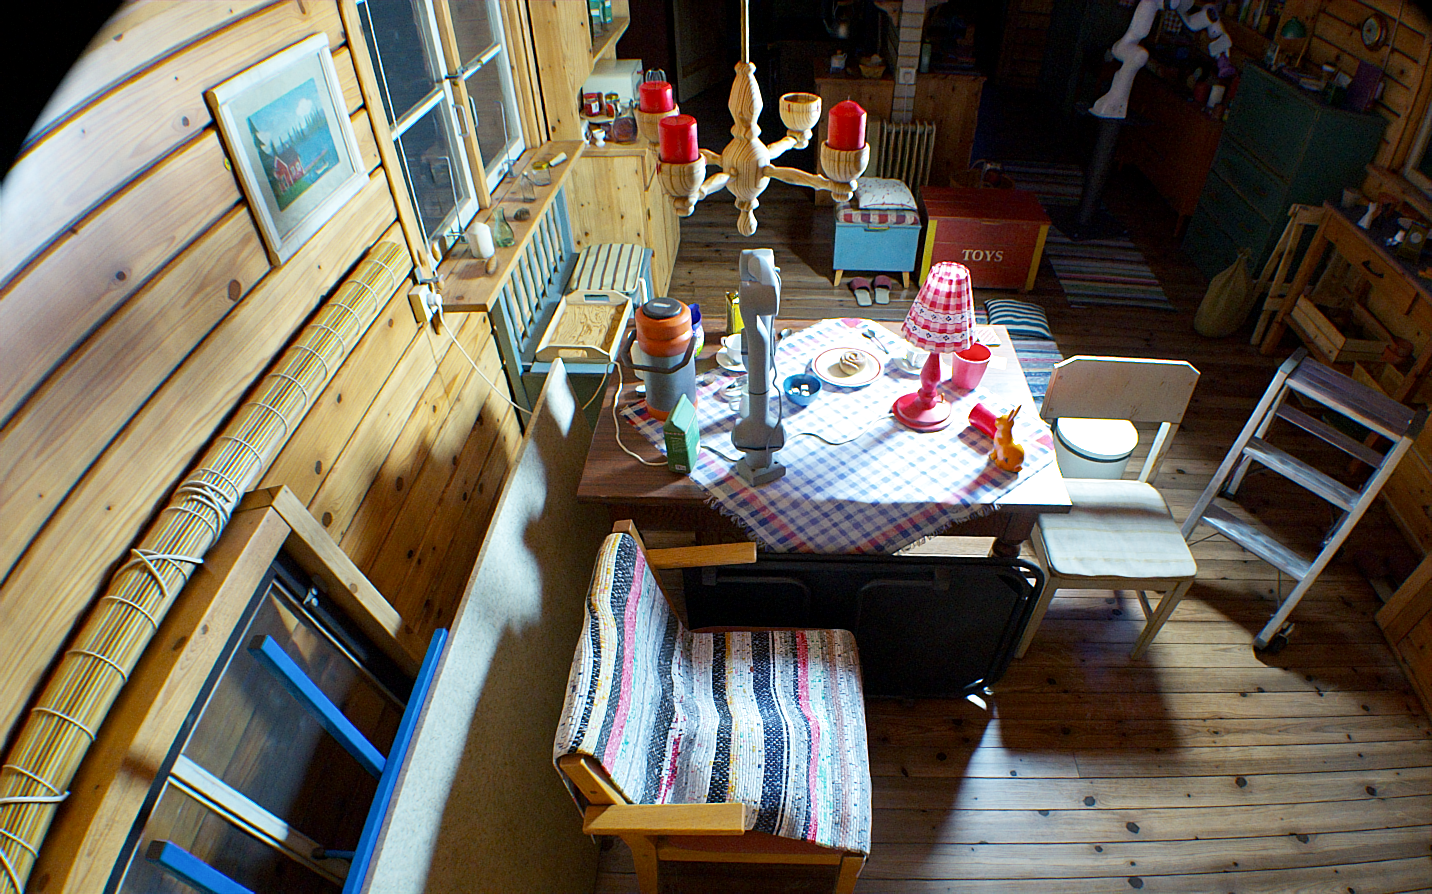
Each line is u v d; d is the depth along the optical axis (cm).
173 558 100.1
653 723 150.6
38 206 77.7
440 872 120.3
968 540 264.2
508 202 243.5
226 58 110.3
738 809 126.6
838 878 157.7
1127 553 200.3
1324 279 344.8
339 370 157.5
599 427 187.8
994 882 183.8
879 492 172.0
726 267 401.9
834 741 157.3
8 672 78.8
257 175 122.5
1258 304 373.8
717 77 645.4
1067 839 191.1
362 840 106.5
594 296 290.6
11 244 74.2
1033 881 183.8
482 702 140.3
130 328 98.2
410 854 113.1
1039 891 182.0
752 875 185.0
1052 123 591.5
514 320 253.0
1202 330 359.0
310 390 132.9
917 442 184.5
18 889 69.1
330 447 154.2
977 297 382.4
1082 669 227.3
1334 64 320.5
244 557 108.0
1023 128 578.4
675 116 121.7
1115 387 200.0
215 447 114.4
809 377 195.6
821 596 186.3
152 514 105.0
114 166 90.5
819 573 179.7
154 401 104.6
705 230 433.7
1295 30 320.7
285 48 126.0
